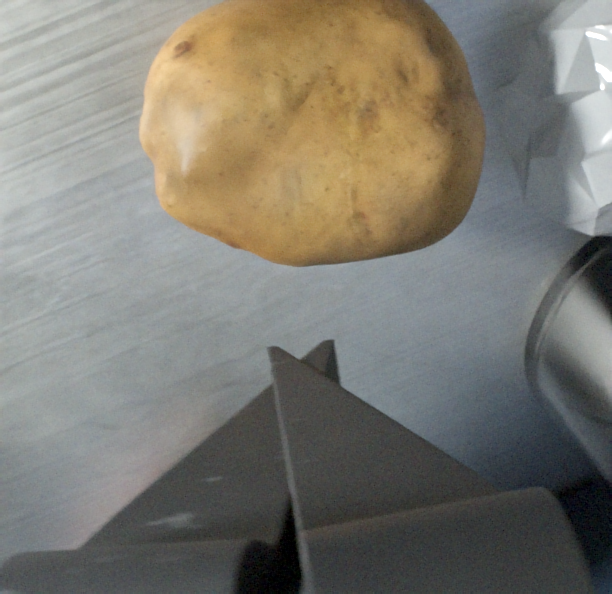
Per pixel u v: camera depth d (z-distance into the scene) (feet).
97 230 0.969
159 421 1.081
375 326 1.076
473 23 0.943
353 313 1.064
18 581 0.239
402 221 0.769
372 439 0.338
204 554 0.239
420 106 0.745
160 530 0.297
